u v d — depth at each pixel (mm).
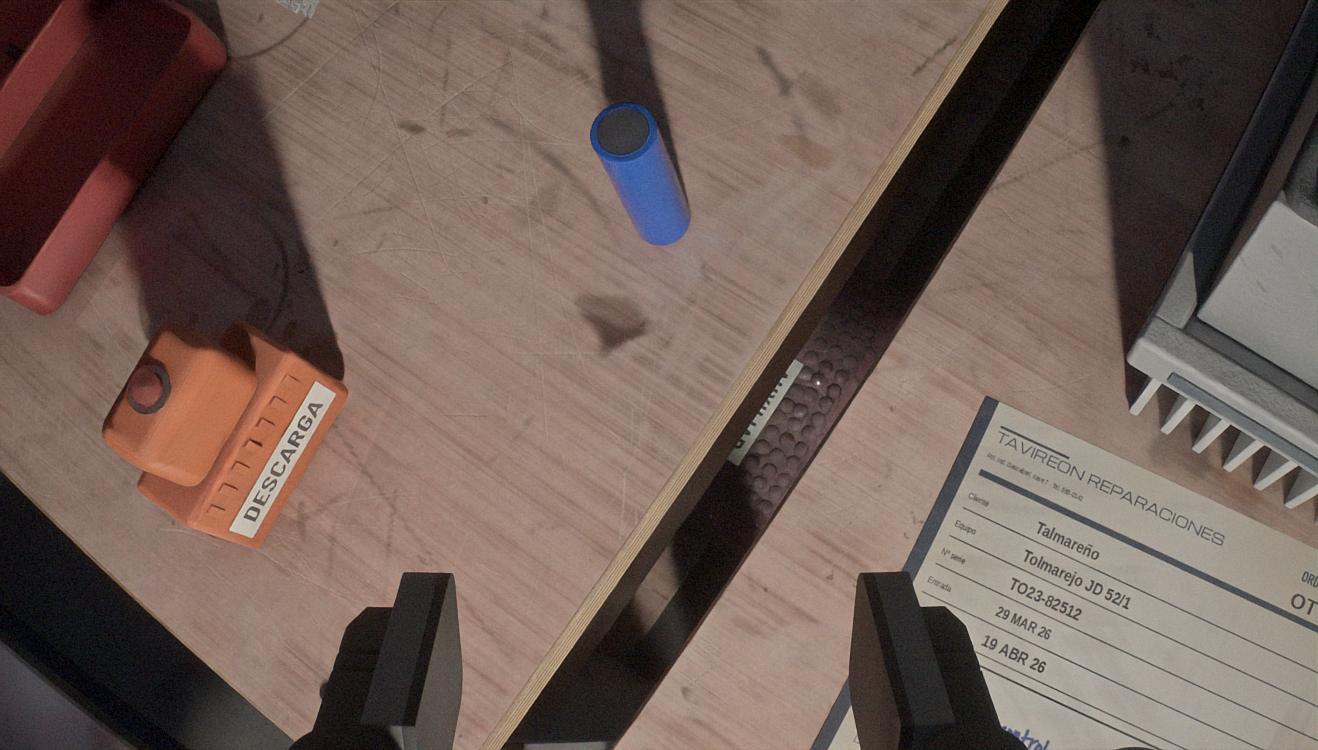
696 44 436
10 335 451
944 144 880
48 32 460
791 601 379
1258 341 293
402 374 420
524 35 449
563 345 413
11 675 480
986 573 371
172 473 347
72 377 441
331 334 428
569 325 415
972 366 390
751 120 425
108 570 418
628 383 406
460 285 425
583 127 434
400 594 176
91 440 433
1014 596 368
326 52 461
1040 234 398
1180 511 366
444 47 453
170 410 337
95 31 480
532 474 403
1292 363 291
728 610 381
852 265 467
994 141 876
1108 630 360
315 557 407
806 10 433
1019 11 486
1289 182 233
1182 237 390
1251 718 345
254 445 375
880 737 163
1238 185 308
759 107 426
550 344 414
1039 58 888
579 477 400
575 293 418
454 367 418
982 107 883
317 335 429
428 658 162
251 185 450
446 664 176
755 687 373
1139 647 357
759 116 425
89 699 494
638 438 401
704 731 372
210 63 456
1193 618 357
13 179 467
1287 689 345
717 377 402
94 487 428
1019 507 375
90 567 1287
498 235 428
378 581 401
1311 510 359
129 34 476
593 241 422
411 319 425
